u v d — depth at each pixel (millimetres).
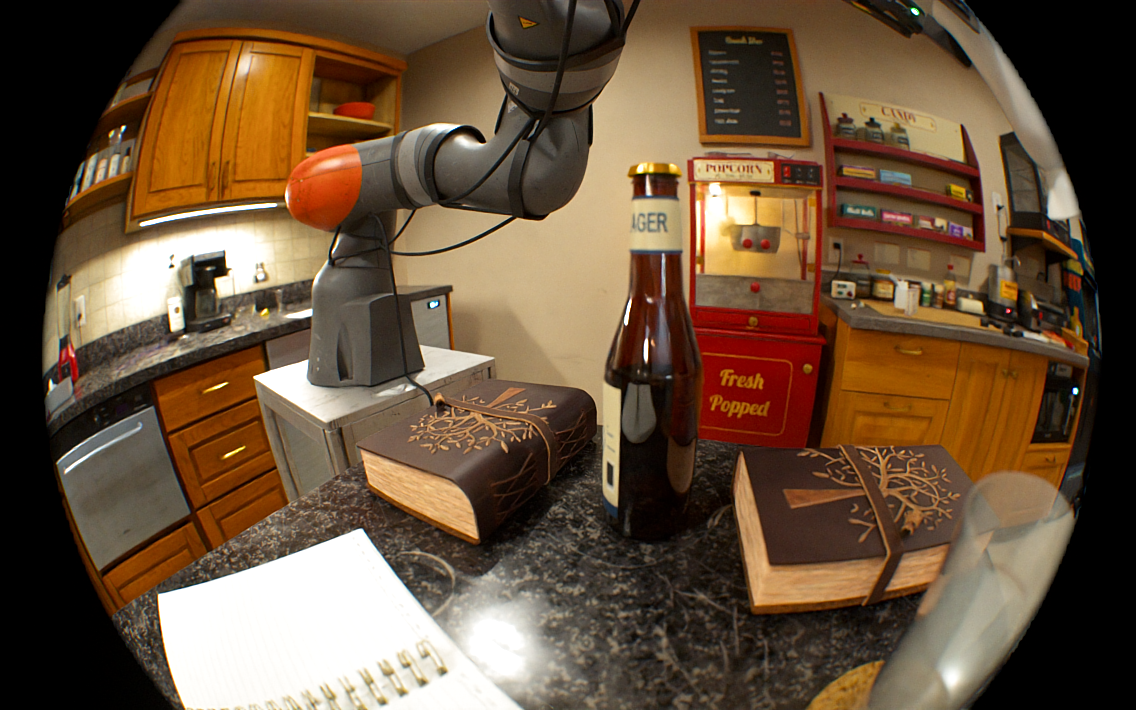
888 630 142
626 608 200
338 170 566
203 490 882
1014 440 852
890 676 108
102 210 622
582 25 282
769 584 177
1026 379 794
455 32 1905
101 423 513
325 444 556
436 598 205
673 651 168
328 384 673
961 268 1268
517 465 283
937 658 103
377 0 1343
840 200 1463
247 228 1437
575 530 269
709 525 265
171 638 100
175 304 1078
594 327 2093
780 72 1391
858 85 1258
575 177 523
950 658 96
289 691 114
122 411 604
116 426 576
